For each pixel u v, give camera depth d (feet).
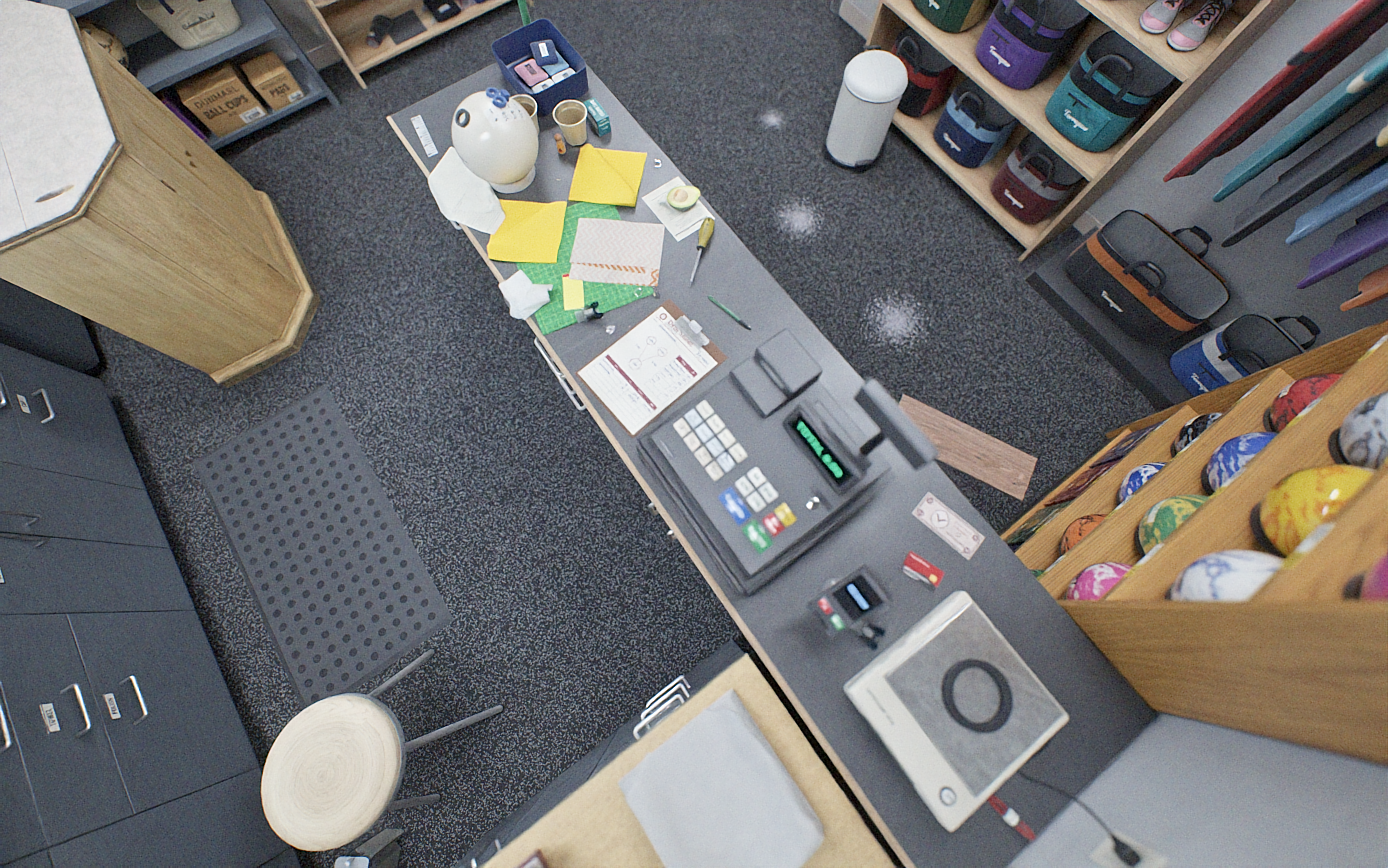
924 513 4.099
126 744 4.971
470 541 7.109
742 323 4.568
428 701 6.530
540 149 5.167
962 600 3.737
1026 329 8.037
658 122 9.254
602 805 3.667
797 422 3.541
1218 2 5.426
